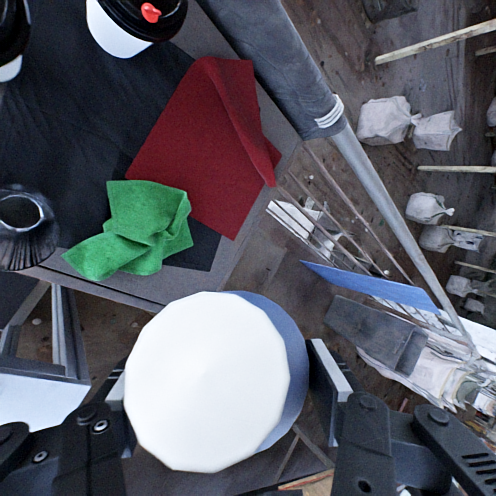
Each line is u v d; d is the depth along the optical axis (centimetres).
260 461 257.6
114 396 8.3
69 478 5.3
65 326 60.2
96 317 131.7
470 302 1476.8
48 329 120.6
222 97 43.3
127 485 169.9
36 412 42.7
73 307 71.3
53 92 31.9
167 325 5.2
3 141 30.5
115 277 41.9
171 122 40.6
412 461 7.4
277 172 55.9
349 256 162.3
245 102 47.0
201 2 41.0
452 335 199.4
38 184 33.3
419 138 656.1
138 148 38.9
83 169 35.7
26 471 6.5
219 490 230.1
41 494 6.8
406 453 7.4
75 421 7.3
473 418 1439.7
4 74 26.3
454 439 7.0
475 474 6.1
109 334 137.7
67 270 37.7
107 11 23.9
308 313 240.6
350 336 232.2
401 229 83.2
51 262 36.3
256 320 5.3
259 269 188.4
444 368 253.2
